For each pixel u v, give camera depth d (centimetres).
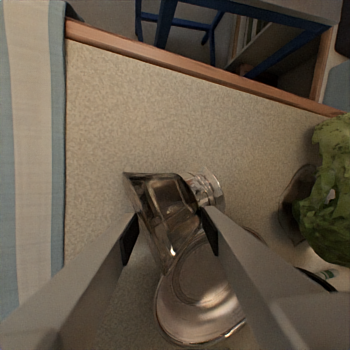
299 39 44.5
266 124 17.8
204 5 30.5
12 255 11.7
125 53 12.4
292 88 97.1
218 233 7.3
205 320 18.5
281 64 94.3
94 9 79.3
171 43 93.5
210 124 15.6
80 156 12.4
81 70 11.6
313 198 18.0
